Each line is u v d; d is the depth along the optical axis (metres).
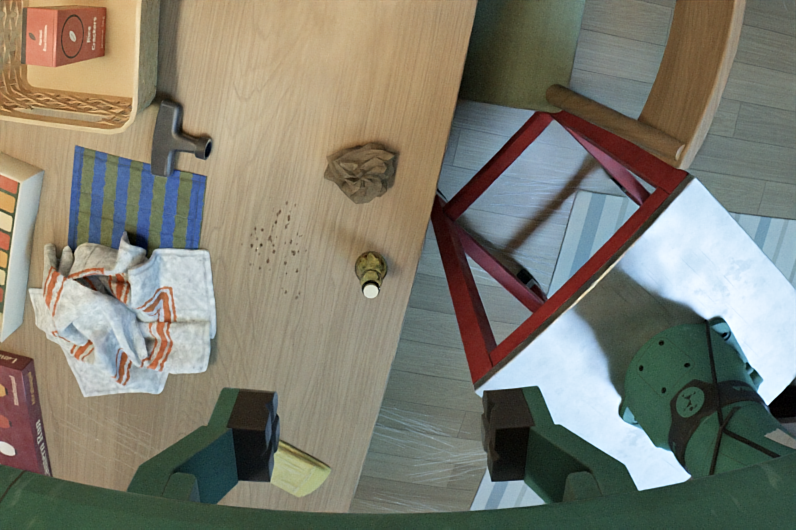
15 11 0.682
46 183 0.683
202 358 0.637
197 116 0.667
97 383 0.678
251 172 0.664
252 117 0.663
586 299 0.602
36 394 0.685
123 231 0.674
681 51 0.652
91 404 0.685
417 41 0.649
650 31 1.315
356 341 0.658
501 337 1.348
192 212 0.667
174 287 0.665
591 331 0.601
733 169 1.302
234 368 0.669
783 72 1.289
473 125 1.347
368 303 0.656
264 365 0.666
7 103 0.618
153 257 0.647
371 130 0.654
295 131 0.659
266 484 0.669
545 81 0.898
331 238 0.658
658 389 0.539
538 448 0.106
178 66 0.668
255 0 0.661
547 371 0.605
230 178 0.666
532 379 0.607
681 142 0.577
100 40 0.656
